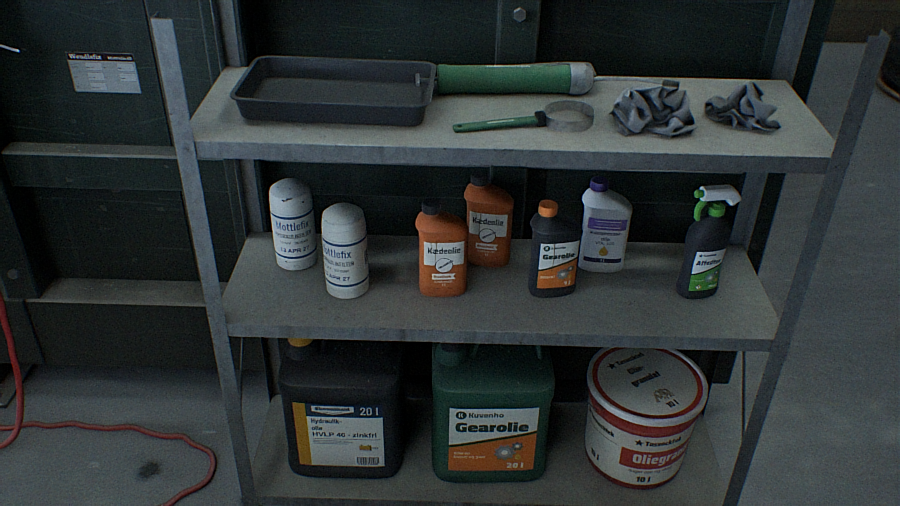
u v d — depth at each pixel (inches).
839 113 166.13
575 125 59.30
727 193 65.76
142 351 92.20
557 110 62.53
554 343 67.44
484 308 69.34
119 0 73.86
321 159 58.37
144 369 100.40
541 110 62.98
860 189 140.41
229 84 66.10
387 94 64.61
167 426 92.71
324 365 75.87
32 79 78.35
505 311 69.05
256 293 70.54
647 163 57.92
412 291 71.14
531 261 69.42
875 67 53.47
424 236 66.97
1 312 85.25
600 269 73.59
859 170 146.09
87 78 78.12
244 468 76.76
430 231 66.26
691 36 74.43
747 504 85.09
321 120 60.07
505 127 60.40
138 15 74.59
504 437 77.08
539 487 80.48
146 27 75.20
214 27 66.15
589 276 73.42
